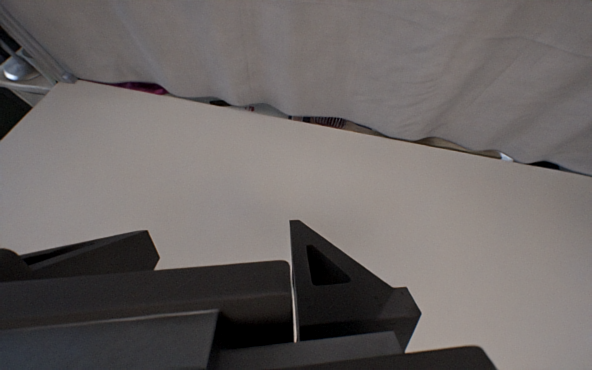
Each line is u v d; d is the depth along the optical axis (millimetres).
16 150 455
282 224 431
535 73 378
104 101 528
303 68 441
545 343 376
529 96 409
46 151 459
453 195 490
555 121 448
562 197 510
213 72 491
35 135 473
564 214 491
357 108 520
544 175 534
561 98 413
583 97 400
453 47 353
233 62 453
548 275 428
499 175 524
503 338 375
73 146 469
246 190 456
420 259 422
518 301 403
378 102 486
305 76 458
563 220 484
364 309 59
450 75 395
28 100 770
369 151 525
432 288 401
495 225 466
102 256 68
